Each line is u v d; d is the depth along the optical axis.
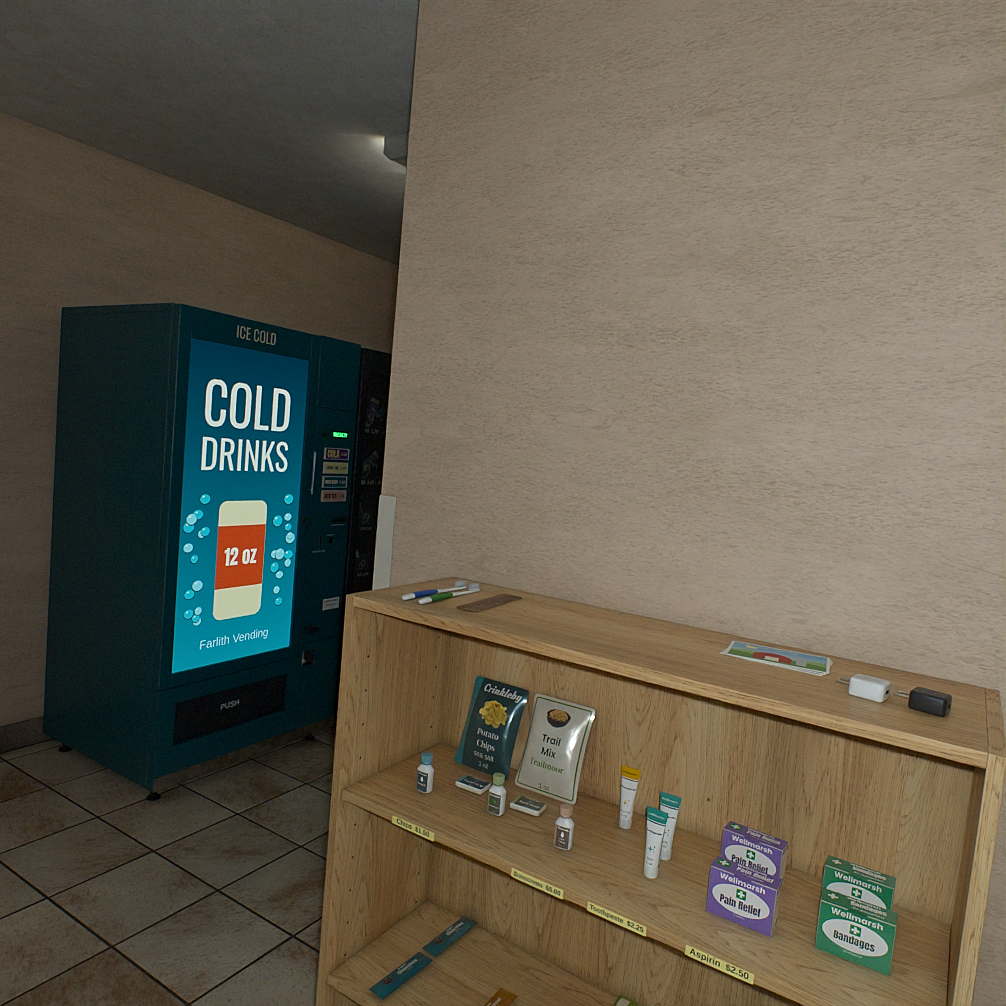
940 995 0.944
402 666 1.454
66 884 2.259
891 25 1.139
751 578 1.264
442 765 1.481
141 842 2.518
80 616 2.954
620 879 1.138
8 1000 1.804
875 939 0.978
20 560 3.039
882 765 1.144
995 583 1.080
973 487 1.092
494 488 1.536
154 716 2.702
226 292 3.701
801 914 1.090
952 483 1.106
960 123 1.093
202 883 2.325
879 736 0.873
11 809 2.646
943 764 1.101
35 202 2.932
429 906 1.600
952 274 1.102
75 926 2.080
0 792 2.755
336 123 2.627
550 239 1.457
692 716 1.302
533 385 1.483
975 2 1.081
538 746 1.403
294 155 2.974
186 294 3.521
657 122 1.338
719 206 1.282
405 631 1.449
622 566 1.389
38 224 2.950
